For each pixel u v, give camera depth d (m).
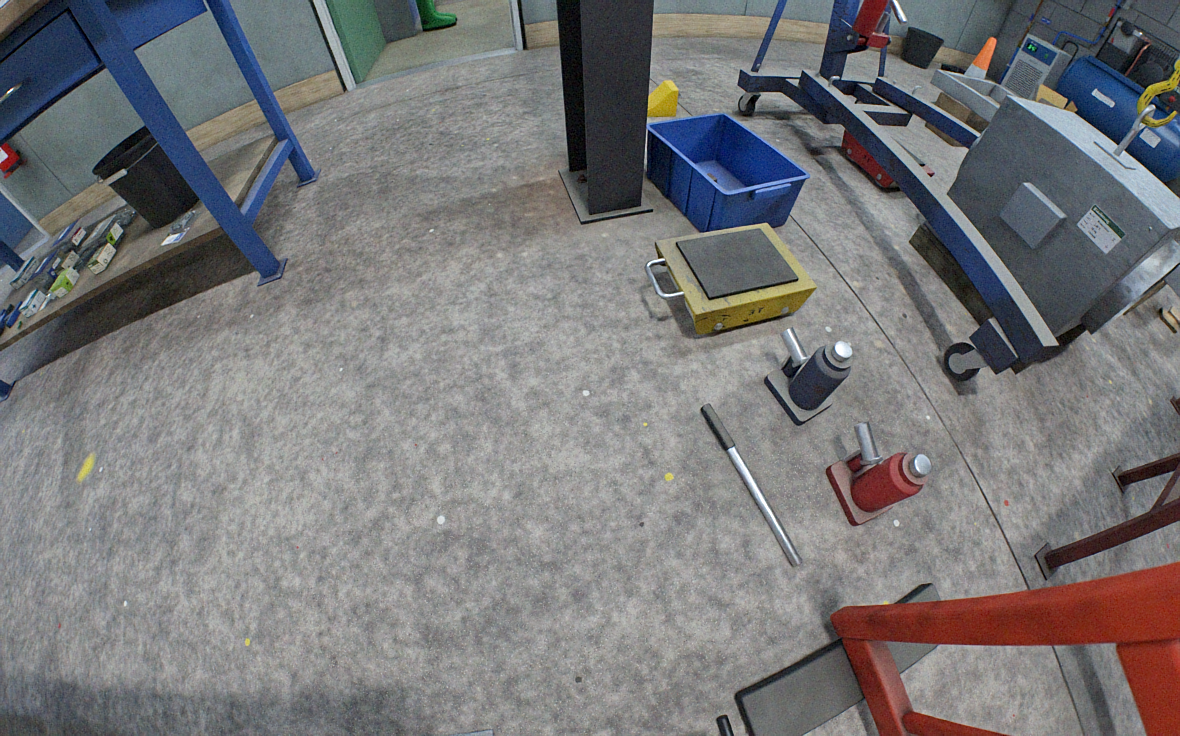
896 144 0.855
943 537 0.573
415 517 0.643
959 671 0.445
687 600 0.564
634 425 0.727
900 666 0.446
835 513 0.619
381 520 0.639
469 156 1.274
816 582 0.561
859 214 1.067
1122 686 0.338
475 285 0.929
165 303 0.988
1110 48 1.229
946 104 1.350
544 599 0.572
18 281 0.826
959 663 0.453
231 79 1.527
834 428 0.705
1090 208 0.471
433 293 0.921
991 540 0.555
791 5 1.997
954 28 2.146
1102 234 0.461
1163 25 0.906
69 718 0.347
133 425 0.741
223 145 1.707
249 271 1.027
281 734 0.431
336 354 0.836
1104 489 0.561
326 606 0.555
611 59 0.700
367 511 0.647
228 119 1.677
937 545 0.567
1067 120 0.545
